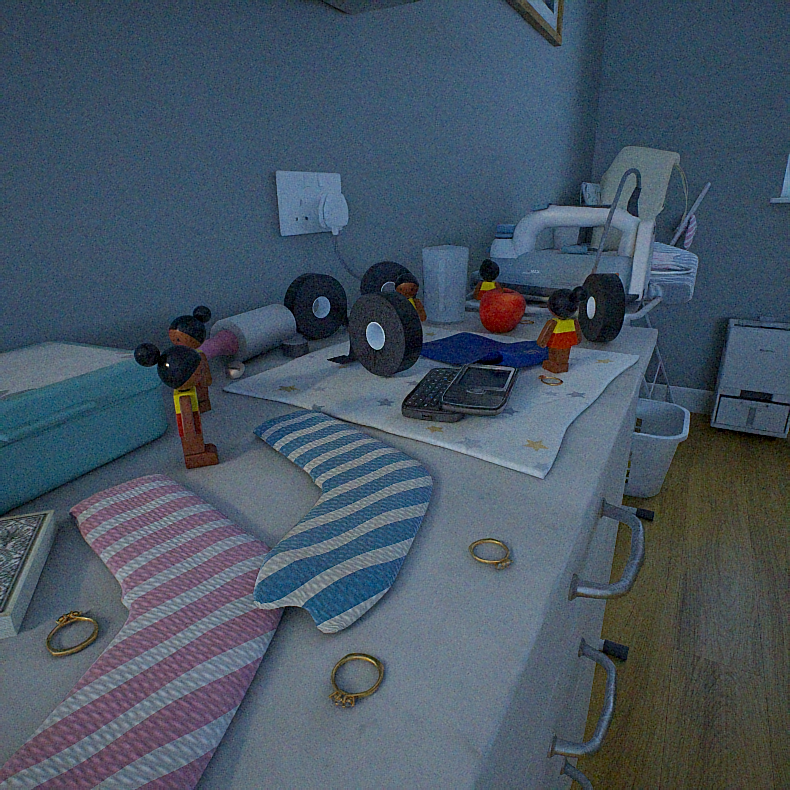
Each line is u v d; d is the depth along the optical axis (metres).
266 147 0.703
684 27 2.227
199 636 0.216
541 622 0.235
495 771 0.260
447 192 1.204
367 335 0.547
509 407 0.464
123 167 0.536
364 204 0.923
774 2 2.064
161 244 0.589
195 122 0.601
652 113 2.382
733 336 2.285
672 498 1.929
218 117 0.628
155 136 0.561
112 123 0.518
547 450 0.380
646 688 1.184
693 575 1.535
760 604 1.418
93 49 0.491
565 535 0.292
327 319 0.712
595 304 0.656
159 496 0.317
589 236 2.676
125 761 0.166
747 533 1.719
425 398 0.462
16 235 0.461
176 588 0.244
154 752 0.169
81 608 0.244
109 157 0.522
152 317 0.594
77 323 0.521
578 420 0.441
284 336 0.658
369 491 0.323
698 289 2.516
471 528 0.300
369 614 0.239
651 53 2.312
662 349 2.677
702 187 2.380
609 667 0.547
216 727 0.181
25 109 0.450
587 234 2.677
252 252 0.711
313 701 0.198
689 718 1.111
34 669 0.212
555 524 0.302
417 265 1.132
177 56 0.567
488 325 0.719
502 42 1.348
